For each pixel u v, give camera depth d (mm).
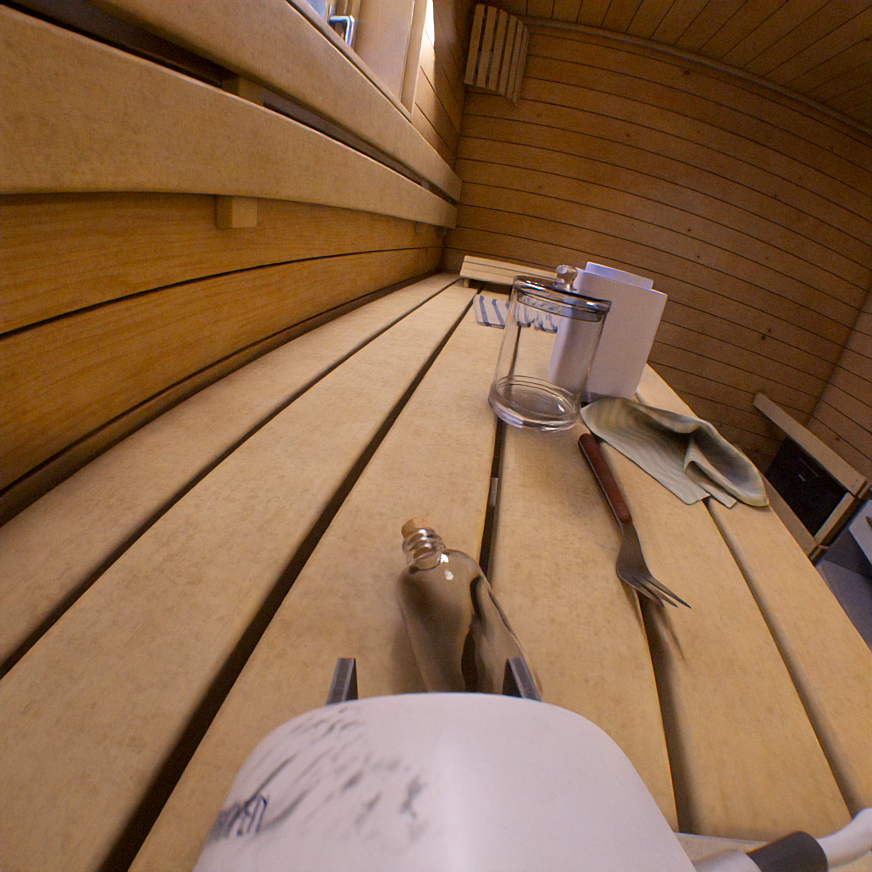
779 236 1062
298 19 226
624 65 920
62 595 133
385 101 457
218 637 139
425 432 316
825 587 195
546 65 986
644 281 357
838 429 1173
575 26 874
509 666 82
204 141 205
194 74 202
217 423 284
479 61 952
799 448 1174
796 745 106
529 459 301
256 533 195
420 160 709
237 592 161
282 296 454
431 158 784
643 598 198
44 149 109
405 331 578
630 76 936
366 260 701
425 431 317
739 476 302
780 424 1207
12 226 130
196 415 290
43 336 170
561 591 189
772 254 1104
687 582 199
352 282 665
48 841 57
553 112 1075
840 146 812
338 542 200
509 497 255
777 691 131
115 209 193
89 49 104
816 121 802
